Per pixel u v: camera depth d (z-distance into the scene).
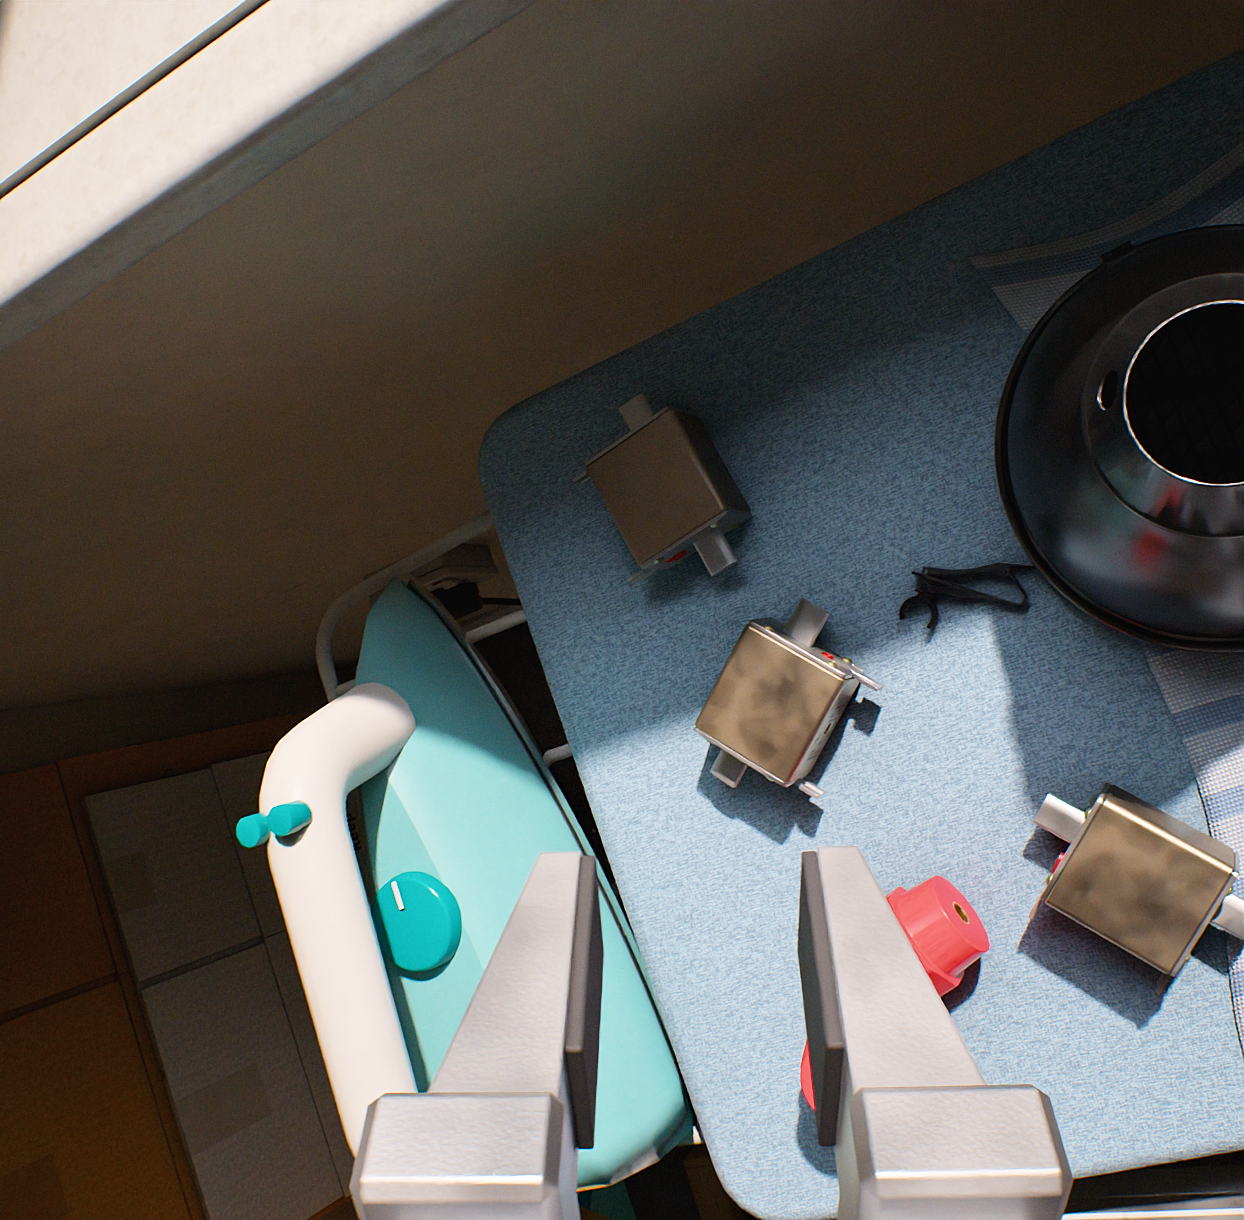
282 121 0.322
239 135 0.325
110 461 0.604
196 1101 1.060
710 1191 1.413
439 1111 0.120
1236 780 0.427
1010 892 0.461
